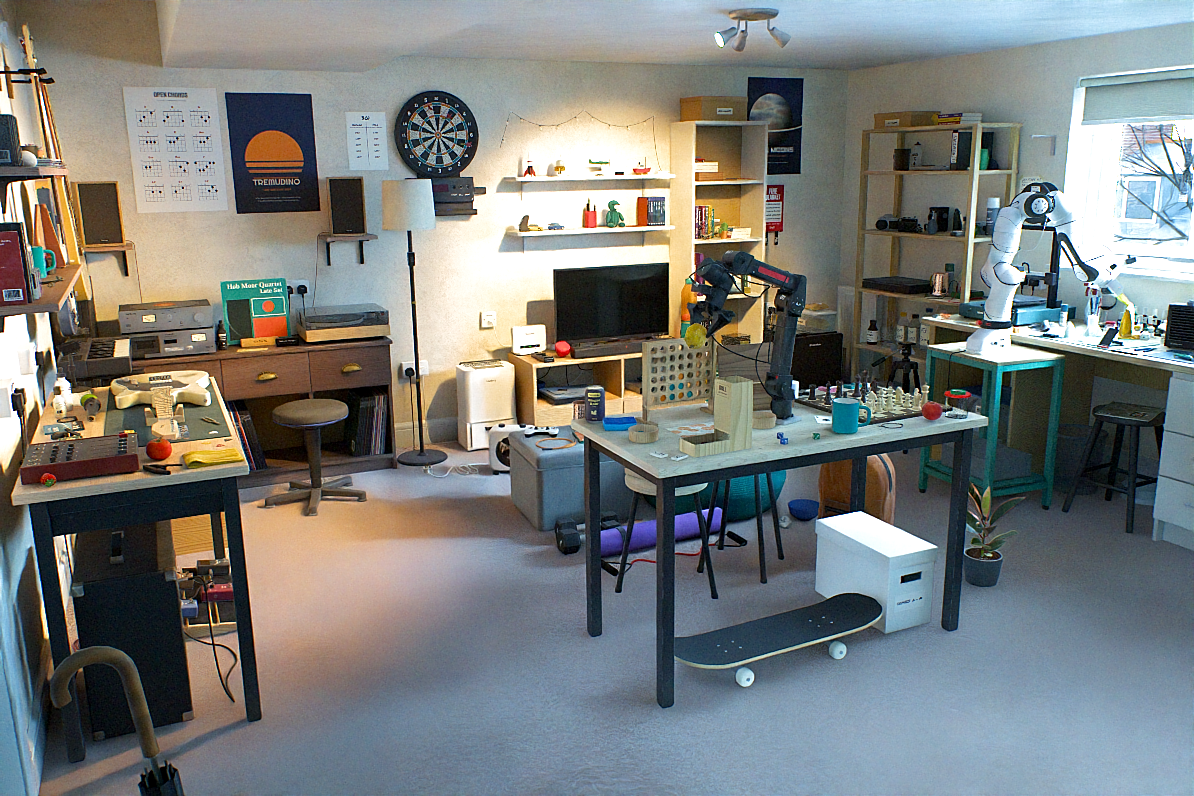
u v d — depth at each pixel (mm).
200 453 2716
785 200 6368
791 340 3055
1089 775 2529
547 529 4250
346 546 4146
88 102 4633
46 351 4083
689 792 2485
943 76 5639
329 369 4936
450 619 3459
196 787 2536
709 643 3068
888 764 2588
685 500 4290
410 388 5576
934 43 5017
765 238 6315
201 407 3289
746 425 2812
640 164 5887
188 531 4072
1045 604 3506
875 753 2637
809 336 6067
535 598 3619
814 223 6500
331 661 3177
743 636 3112
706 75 5948
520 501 4479
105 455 2584
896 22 4241
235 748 2704
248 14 3181
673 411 3272
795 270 6513
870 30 4485
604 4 3651
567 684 3013
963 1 3710
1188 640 3226
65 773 2604
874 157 6237
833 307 6707
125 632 2691
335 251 5247
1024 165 5195
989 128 5322
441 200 5394
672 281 6082
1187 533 3979
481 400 5441
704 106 5662
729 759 2620
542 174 5642
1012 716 2802
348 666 3144
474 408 5434
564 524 4128
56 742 2747
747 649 3027
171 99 4771
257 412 5218
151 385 3424
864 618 3195
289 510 4598
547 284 5795
